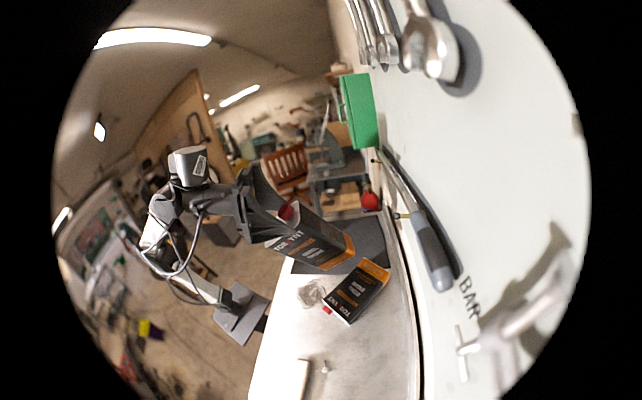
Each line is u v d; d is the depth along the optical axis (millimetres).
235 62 1583
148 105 1050
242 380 516
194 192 203
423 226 180
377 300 390
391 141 367
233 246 1932
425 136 182
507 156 51
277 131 5531
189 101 1367
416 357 176
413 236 289
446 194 153
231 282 1450
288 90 4589
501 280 51
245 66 1912
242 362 676
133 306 834
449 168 139
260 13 665
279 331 358
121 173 2404
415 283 337
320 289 471
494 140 61
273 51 1707
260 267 1593
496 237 67
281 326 373
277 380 210
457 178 125
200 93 1330
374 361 232
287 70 2929
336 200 1737
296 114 5099
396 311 340
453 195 137
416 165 239
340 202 1690
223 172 2002
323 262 362
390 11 102
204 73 1404
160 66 586
